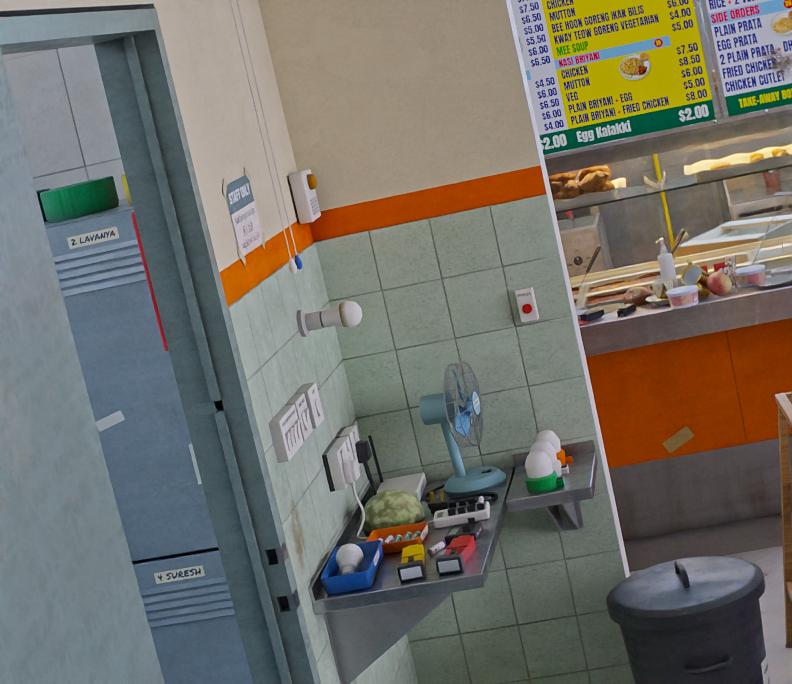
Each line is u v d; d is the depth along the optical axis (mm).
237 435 3330
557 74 5979
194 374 3318
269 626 3391
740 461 6066
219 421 3317
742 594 3809
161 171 3232
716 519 6123
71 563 2093
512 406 4169
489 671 4320
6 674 1744
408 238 4122
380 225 4130
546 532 4222
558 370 4133
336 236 4152
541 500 3894
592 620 4251
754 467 6063
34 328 2163
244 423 3323
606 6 5906
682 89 5925
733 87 5898
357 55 4054
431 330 4160
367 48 4047
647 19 5894
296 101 4098
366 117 4081
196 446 3348
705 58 5888
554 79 5985
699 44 5885
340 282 4169
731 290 5878
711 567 3992
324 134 4105
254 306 3504
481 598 4282
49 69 4168
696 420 6064
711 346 6001
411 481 4151
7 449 1928
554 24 5945
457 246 4108
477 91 4029
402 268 4139
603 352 5850
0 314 2020
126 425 3870
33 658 1849
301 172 4005
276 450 3449
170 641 3965
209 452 3346
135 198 3263
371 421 4230
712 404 6043
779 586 5385
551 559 4234
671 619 3785
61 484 2129
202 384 3320
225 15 3734
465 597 4288
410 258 4131
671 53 5906
